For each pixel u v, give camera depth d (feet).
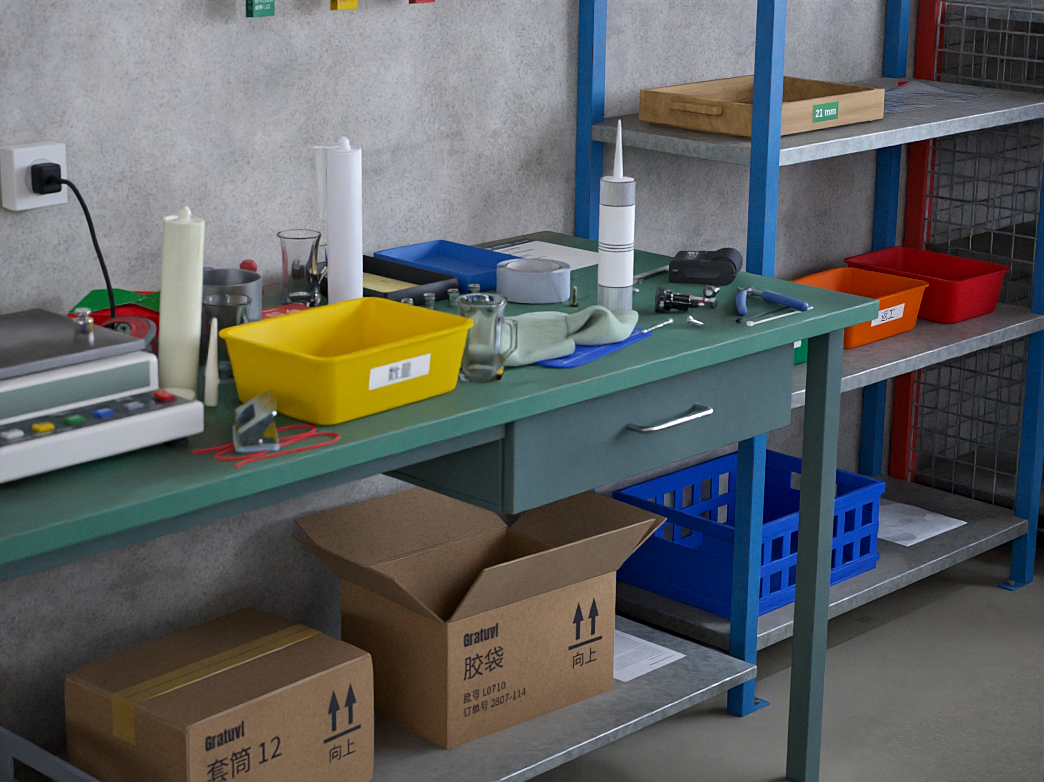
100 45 9.738
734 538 11.875
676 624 12.318
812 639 11.020
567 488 9.370
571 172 12.193
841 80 13.880
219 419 8.467
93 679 9.493
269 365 8.461
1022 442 13.947
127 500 7.508
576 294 10.612
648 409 9.666
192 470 7.842
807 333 10.209
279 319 8.847
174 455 8.012
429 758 10.266
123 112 9.902
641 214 12.710
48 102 9.600
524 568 10.143
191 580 10.769
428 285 10.352
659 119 11.983
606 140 11.990
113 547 7.676
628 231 10.030
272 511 11.069
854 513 12.850
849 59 13.896
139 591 10.543
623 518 11.210
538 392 8.914
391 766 10.177
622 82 12.351
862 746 11.756
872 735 11.894
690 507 13.251
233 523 10.894
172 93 10.080
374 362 8.444
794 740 11.232
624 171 12.521
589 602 10.805
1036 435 13.867
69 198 9.784
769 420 10.355
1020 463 13.988
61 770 8.892
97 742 9.488
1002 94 13.448
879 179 14.342
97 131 9.820
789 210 13.758
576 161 12.172
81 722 9.540
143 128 10.001
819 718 11.215
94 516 7.383
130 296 9.655
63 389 7.977
